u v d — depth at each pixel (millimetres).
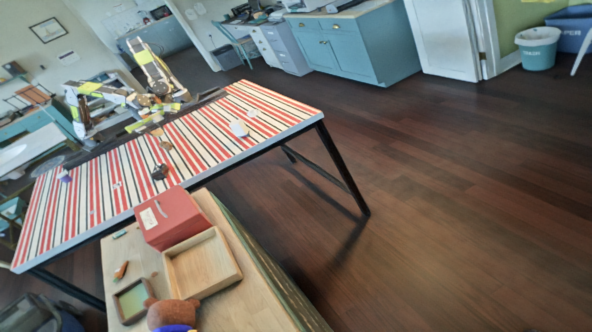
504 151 1926
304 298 1347
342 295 1518
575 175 1617
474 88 2579
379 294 1463
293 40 3793
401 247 1627
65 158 1861
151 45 7921
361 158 2314
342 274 1610
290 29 3721
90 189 1502
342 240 1779
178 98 1878
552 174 1673
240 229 1195
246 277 848
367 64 2942
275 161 2646
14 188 4144
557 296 1204
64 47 4529
